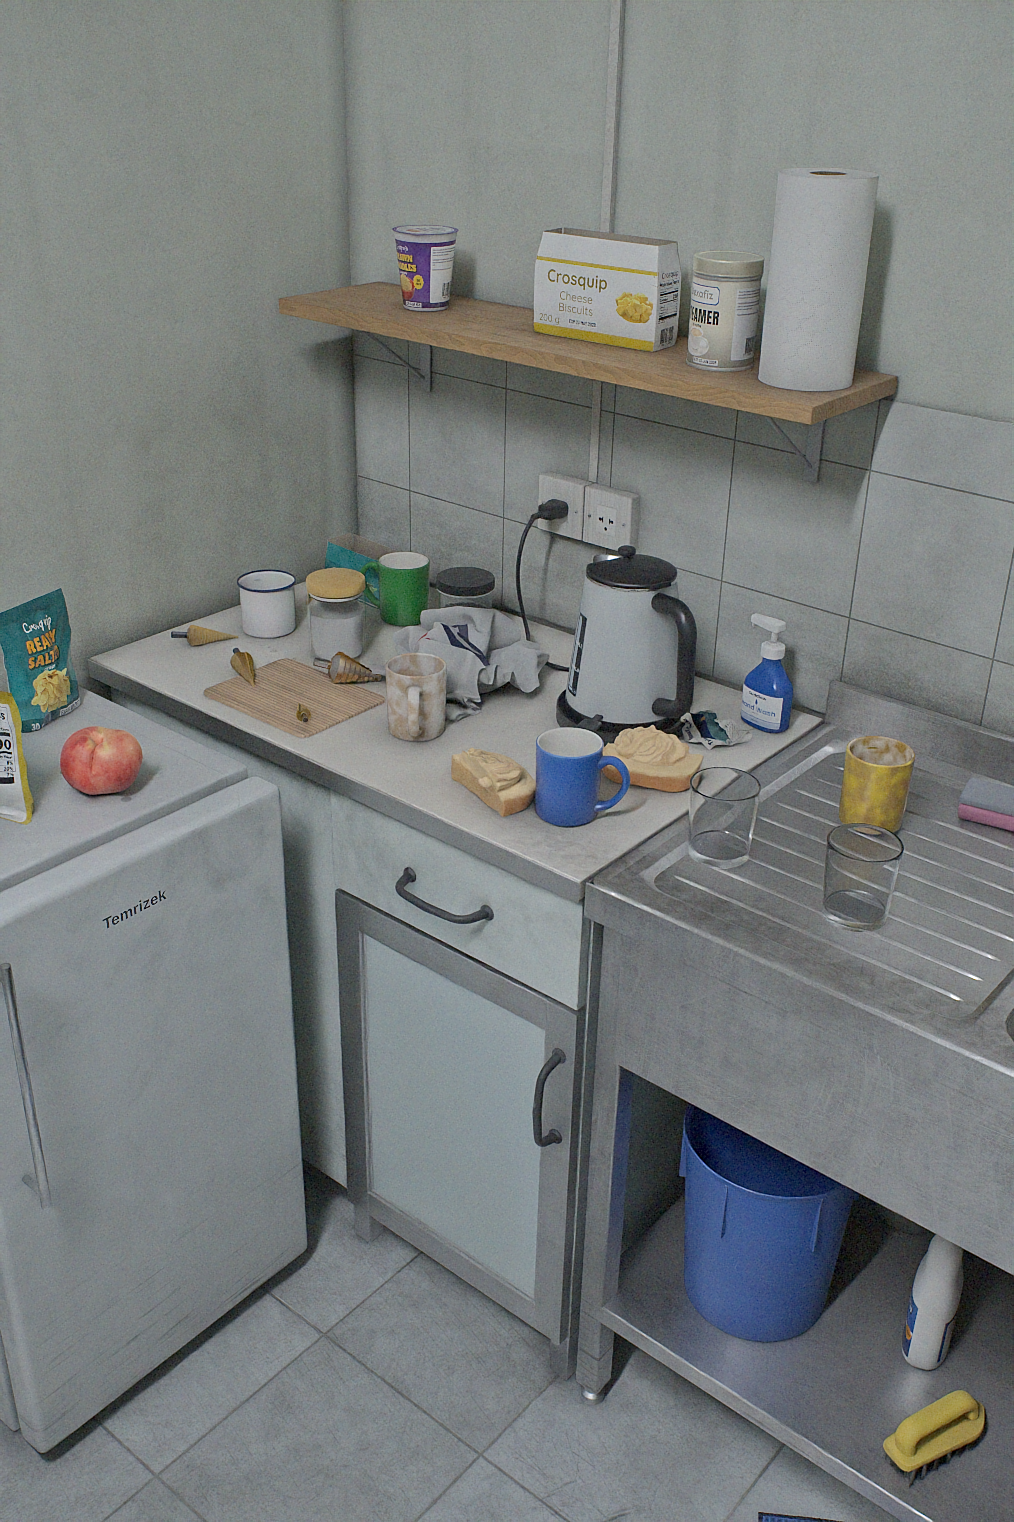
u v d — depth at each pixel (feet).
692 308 5.783
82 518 6.755
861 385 5.636
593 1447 6.413
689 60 5.932
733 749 6.279
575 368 5.958
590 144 6.366
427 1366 6.770
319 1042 7.036
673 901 5.202
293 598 7.238
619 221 6.408
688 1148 5.974
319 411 7.690
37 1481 6.207
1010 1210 4.612
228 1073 6.289
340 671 6.671
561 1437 6.454
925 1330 5.910
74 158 6.152
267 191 6.979
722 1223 5.834
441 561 7.826
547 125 6.474
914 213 5.560
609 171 6.315
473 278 7.044
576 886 5.338
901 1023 4.612
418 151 6.989
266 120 6.845
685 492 6.654
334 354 7.644
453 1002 6.171
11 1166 5.482
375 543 7.738
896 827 5.673
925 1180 4.794
